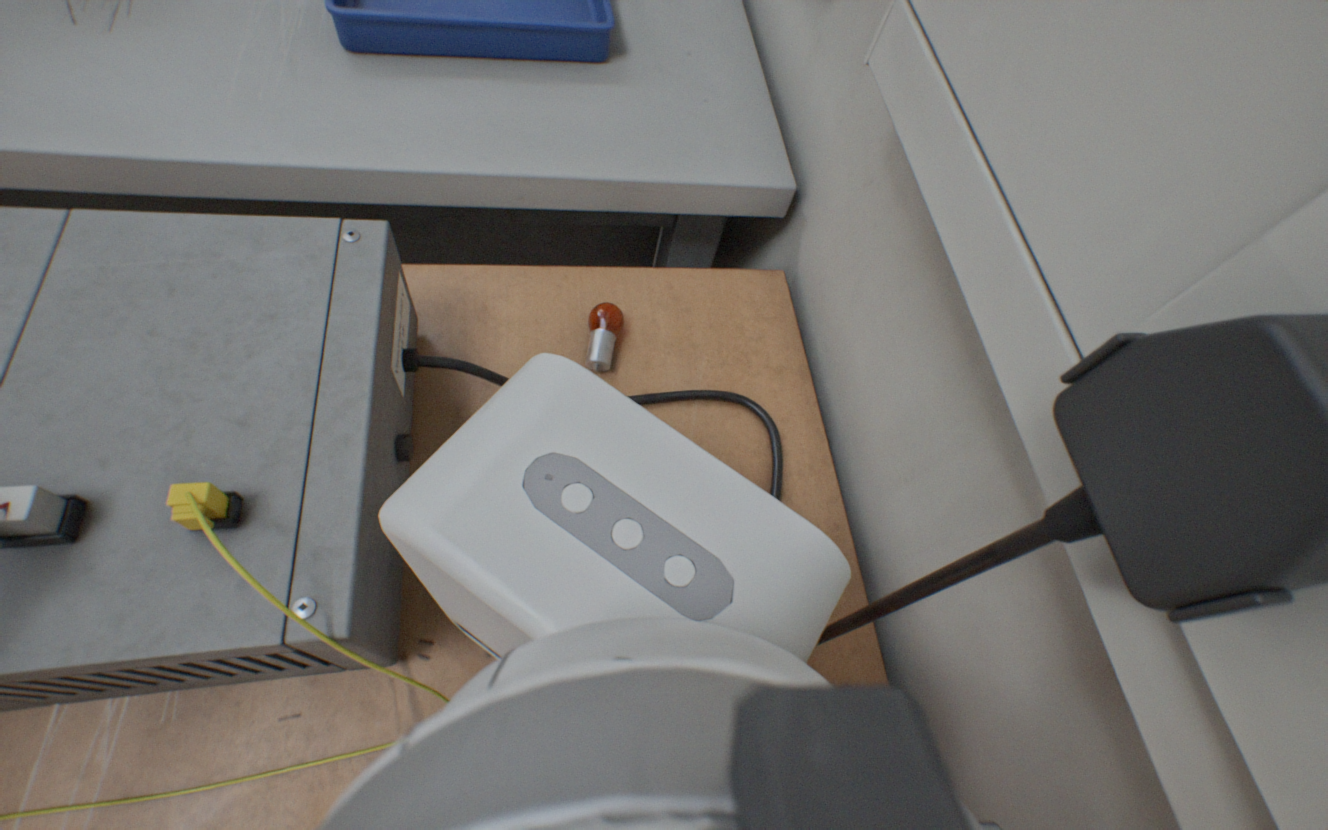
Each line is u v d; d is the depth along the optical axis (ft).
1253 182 0.423
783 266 1.653
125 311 0.888
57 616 0.710
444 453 0.592
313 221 1.015
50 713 0.908
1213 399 0.357
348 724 0.964
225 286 0.934
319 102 1.320
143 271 0.921
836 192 1.350
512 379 0.659
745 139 1.507
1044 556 0.820
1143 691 0.512
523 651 0.337
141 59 1.286
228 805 0.895
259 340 0.904
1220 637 0.424
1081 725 0.771
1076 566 0.573
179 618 0.729
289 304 0.939
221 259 0.953
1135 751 0.701
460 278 1.377
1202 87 0.454
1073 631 0.778
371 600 0.852
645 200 1.435
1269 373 0.330
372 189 1.308
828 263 1.400
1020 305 0.630
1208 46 0.449
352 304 0.958
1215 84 0.445
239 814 0.892
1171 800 0.493
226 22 1.377
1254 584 0.342
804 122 1.494
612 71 1.536
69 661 0.693
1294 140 0.401
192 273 0.934
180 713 0.934
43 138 1.157
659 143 1.447
